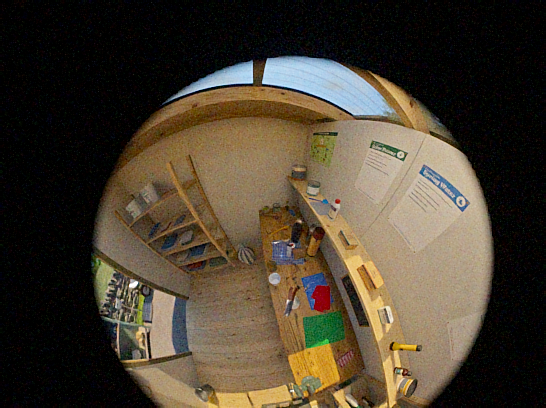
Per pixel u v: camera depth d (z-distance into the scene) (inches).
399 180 8.89
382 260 16.76
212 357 37.28
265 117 17.02
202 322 48.20
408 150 4.77
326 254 39.72
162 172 14.87
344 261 18.60
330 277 37.00
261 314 57.97
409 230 10.19
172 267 44.47
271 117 17.49
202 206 36.48
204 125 11.03
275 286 33.76
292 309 30.32
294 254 38.60
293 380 36.82
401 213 10.80
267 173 38.58
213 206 42.40
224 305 57.43
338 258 32.46
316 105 8.49
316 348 24.16
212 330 47.15
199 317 49.40
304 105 8.57
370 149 10.49
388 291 15.67
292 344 24.61
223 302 58.33
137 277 16.53
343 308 31.16
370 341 19.57
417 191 6.88
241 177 36.22
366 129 8.23
